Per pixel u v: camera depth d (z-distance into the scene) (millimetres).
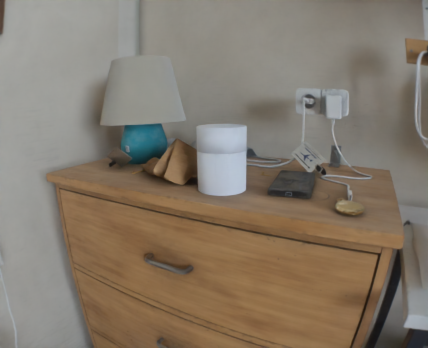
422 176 761
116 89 735
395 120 773
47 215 927
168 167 591
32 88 811
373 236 364
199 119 1129
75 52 926
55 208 954
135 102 725
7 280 792
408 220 577
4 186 774
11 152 784
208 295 568
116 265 700
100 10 973
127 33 1119
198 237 544
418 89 588
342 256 412
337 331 440
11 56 717
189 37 1062
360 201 480
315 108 743
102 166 809
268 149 1017
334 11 776
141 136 799
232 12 951
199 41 1046
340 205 429
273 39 907
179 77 1128
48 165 911
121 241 665
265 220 445
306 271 449
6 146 765
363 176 648
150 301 670
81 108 997
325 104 726
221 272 536
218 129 502
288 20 863
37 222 893
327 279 432
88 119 1032
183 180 608
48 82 859
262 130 1011
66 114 945
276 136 991
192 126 1152
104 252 713
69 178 687
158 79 742
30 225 869
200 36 1038
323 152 920
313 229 408
